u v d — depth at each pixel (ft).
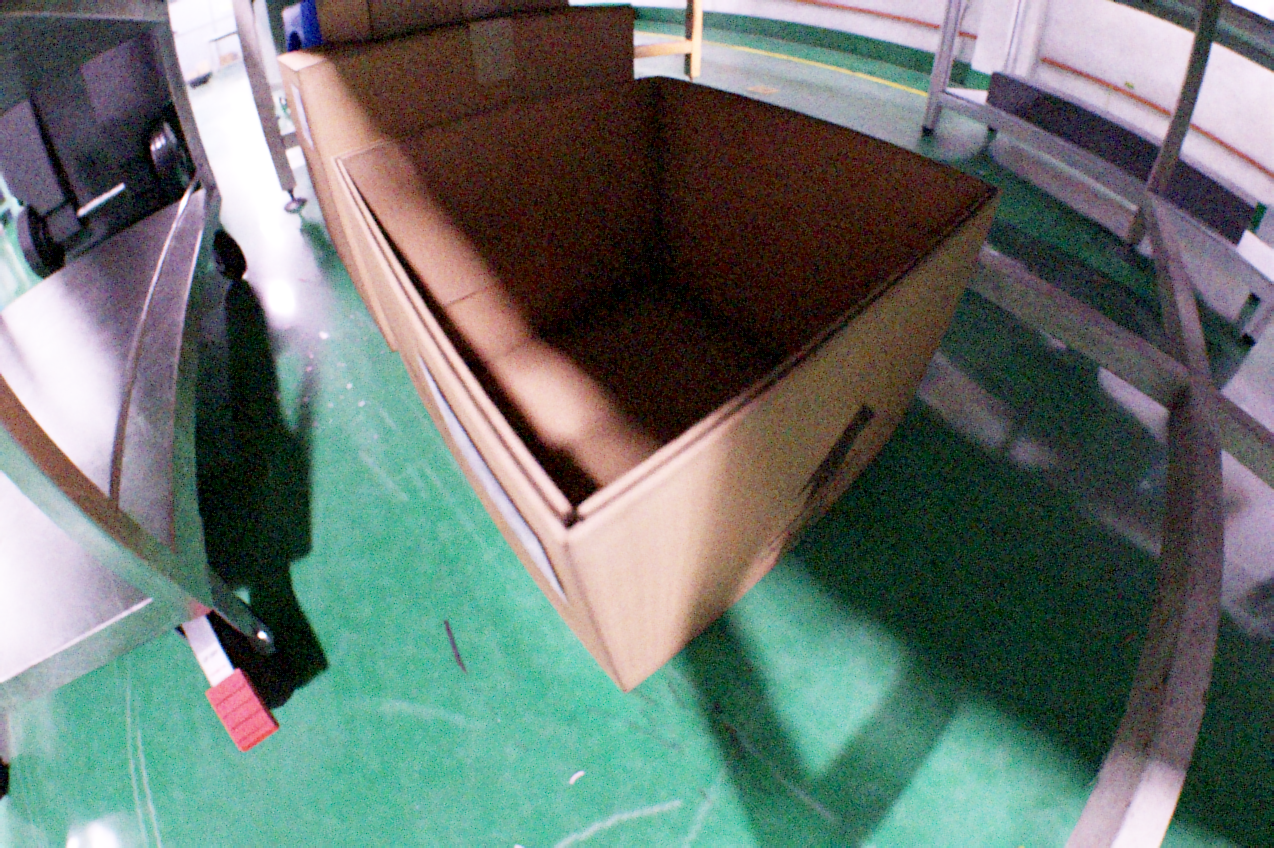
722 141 1.470
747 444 0.460
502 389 1.595
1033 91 3.221
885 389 0.882
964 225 0.736
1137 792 0.229
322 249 2.375
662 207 1.855
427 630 0.962
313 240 2.463
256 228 2.643
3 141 1.325
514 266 1.561
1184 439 0.757
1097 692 0.700
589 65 1.752
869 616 1.012
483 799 0.657
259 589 0.946
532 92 1.644
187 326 1.065
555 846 0.590
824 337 0.515
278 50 5.197
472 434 0.465
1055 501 1.203
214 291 2.062
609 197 1.689
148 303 0.860
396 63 1.244
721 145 1.481
